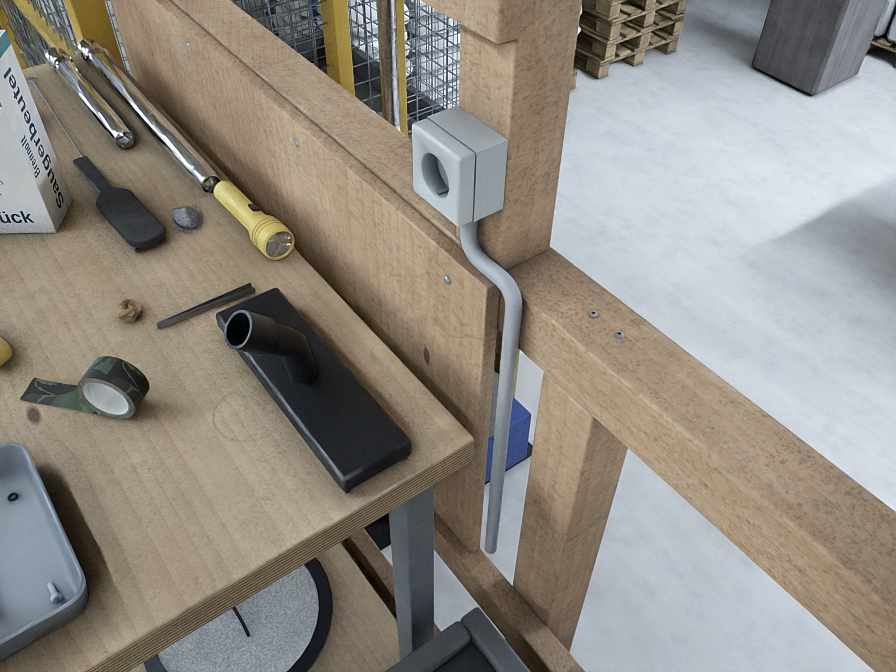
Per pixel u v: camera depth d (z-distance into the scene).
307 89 0.988
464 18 0.584
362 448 0.759
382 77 1.843
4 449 0.755
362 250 0.939
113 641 0.657
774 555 0.588
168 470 0.778
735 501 0.598
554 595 0.957
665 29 5.917
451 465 0.811
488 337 0.785
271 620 1.311
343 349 0.895
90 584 0.693
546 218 0.735
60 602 0.677
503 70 0.608
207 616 0.701
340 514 0.744
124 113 1.254
